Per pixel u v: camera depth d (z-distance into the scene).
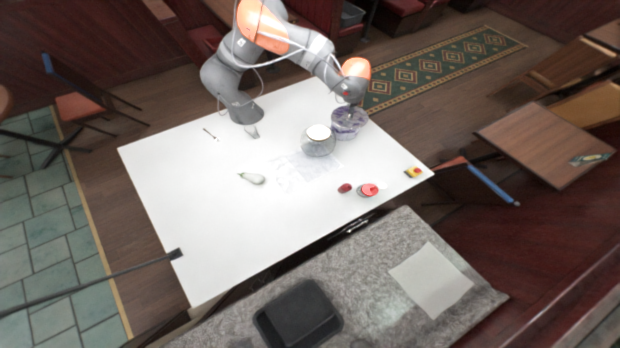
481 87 2.509
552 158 1.259
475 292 0.810
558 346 0.561
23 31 1.688
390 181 1.016
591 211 0.963
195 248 0.872
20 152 2.050
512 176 1.966
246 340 0.738
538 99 2.292
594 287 0.654
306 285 0.813
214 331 0.749
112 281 1.558
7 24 1.612
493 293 0.769
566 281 0.690
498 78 2.582
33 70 1.954
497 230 1.202
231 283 0.815
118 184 1.907
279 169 1.040
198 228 0.908
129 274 1.581
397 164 1.059
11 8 1.546
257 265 0.845
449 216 1.783
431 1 2.546
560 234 0.920
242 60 0.674
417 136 2.178
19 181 1.912
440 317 0.773
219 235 0.896
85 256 1.635
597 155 1.163
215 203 0.959
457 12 3.239
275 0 0.521
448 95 2.445
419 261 0.858
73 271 1.587
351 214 0.942
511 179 1.901
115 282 1.556
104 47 2.054
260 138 1.123
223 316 0.769
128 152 1.077
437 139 2.163
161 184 0.999
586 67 1.636
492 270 0.915
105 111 1.804
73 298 1.509
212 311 0.951
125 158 1.061
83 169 1.972
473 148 2.117
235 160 1.061
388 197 0.980
